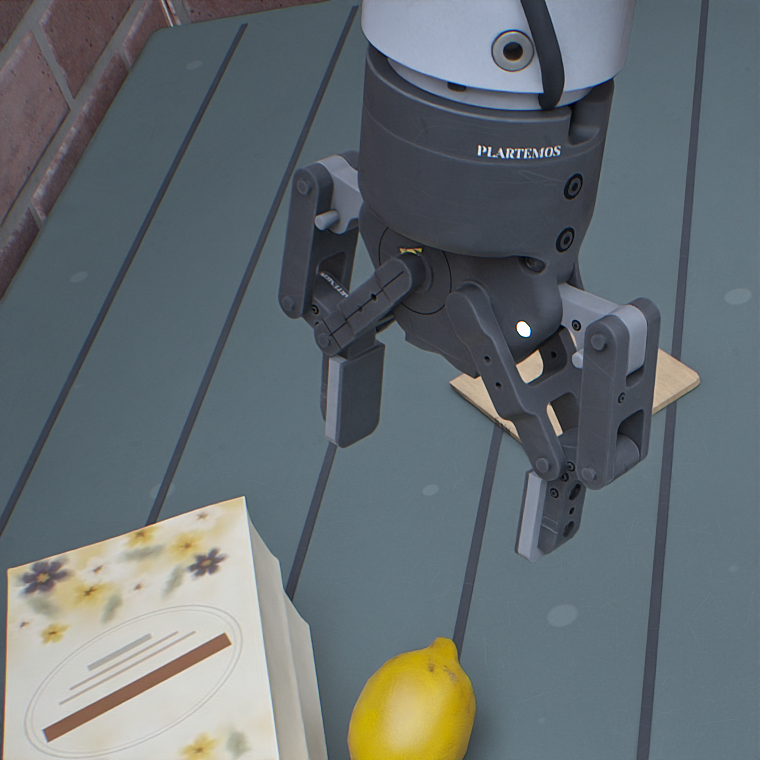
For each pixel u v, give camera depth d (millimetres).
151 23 1358
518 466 832
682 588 751
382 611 777
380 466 852
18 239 1131
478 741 710
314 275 576
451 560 793
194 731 630
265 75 1192
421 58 461
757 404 831
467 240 496
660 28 1128
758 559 755
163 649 665
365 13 474
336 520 829
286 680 684
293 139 1115
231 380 931
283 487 855
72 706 653
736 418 826
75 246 1071
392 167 490
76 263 1055
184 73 1221
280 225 1039
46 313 1020
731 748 682
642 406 536
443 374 897
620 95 1073
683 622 736
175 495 868
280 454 875
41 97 1173
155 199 1093
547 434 542
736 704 698
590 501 803
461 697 678
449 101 474
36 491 893
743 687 704
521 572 778
